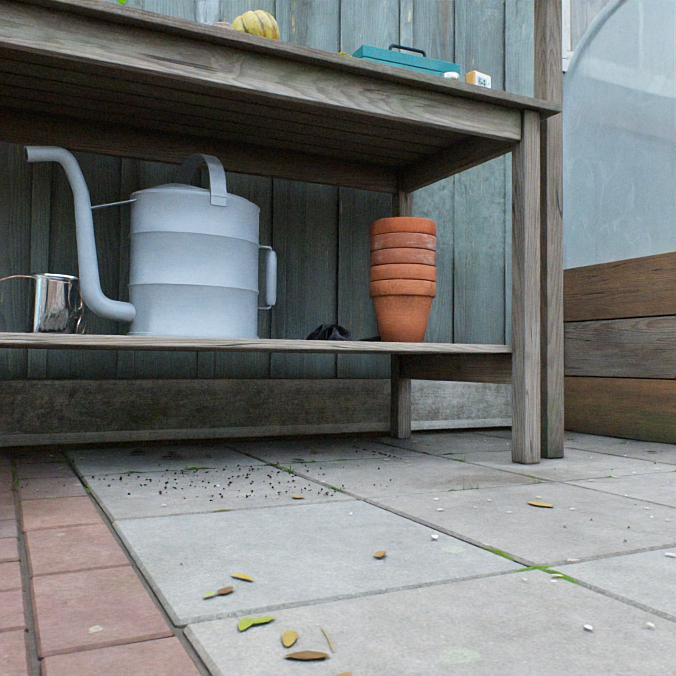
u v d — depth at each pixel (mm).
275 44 1256
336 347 1353
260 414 1889
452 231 2199
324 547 814
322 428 1969
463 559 771
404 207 2013
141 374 1762
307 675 479
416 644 534
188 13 1845
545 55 1633
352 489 1192
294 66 1300
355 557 774
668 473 1394
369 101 1369
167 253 1357
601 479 1313
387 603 624
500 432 2198
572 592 660
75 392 1684
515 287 1541
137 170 1767
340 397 1997
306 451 1690
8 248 1638
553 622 582
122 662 500
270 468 1419
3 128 1565
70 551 787
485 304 2248
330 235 2010
